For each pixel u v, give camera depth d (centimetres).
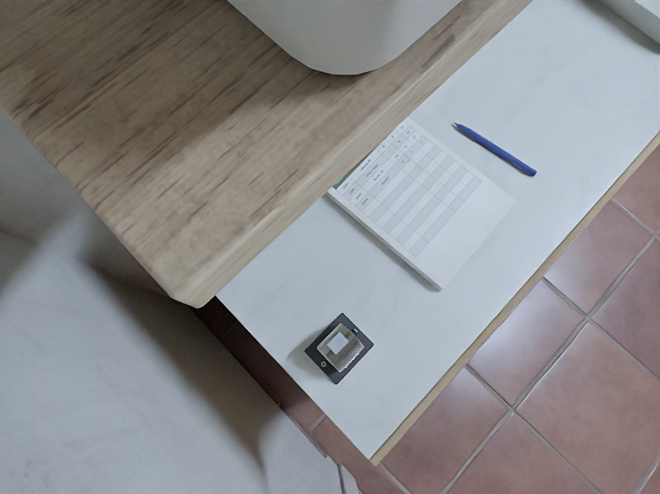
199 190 9.8
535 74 66.7
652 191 158.7
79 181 9.8
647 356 142.7
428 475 132.6
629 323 145.6
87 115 10.3
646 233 154.2
